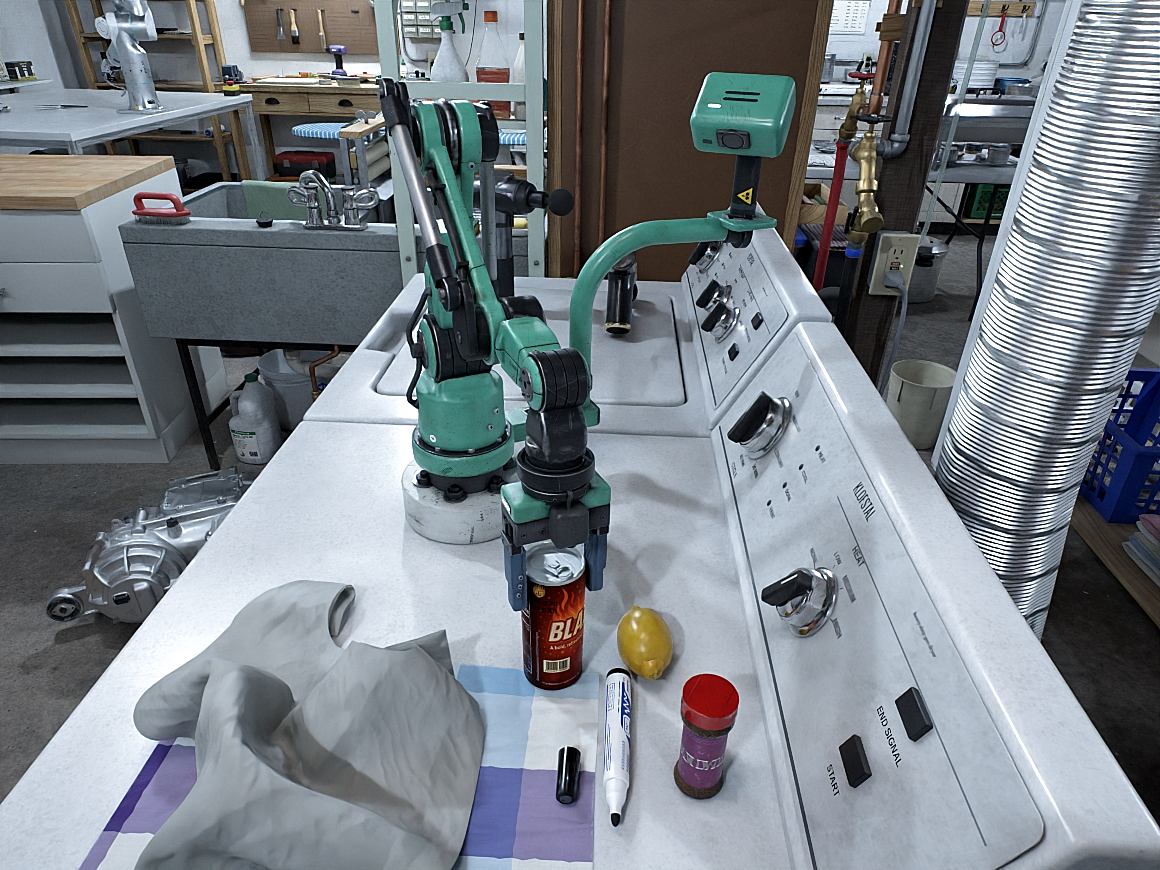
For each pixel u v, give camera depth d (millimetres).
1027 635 467
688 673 663
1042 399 592
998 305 606
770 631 659
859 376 792
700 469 955
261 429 2582
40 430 2553
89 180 2307
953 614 487
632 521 856
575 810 548
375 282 2161
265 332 2259
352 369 1185
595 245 2072
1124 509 1990
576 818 542
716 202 1996
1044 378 584
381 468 944
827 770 517
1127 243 523
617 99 1884
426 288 730
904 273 1379
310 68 5683
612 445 1003
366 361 1212
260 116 5789
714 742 527
